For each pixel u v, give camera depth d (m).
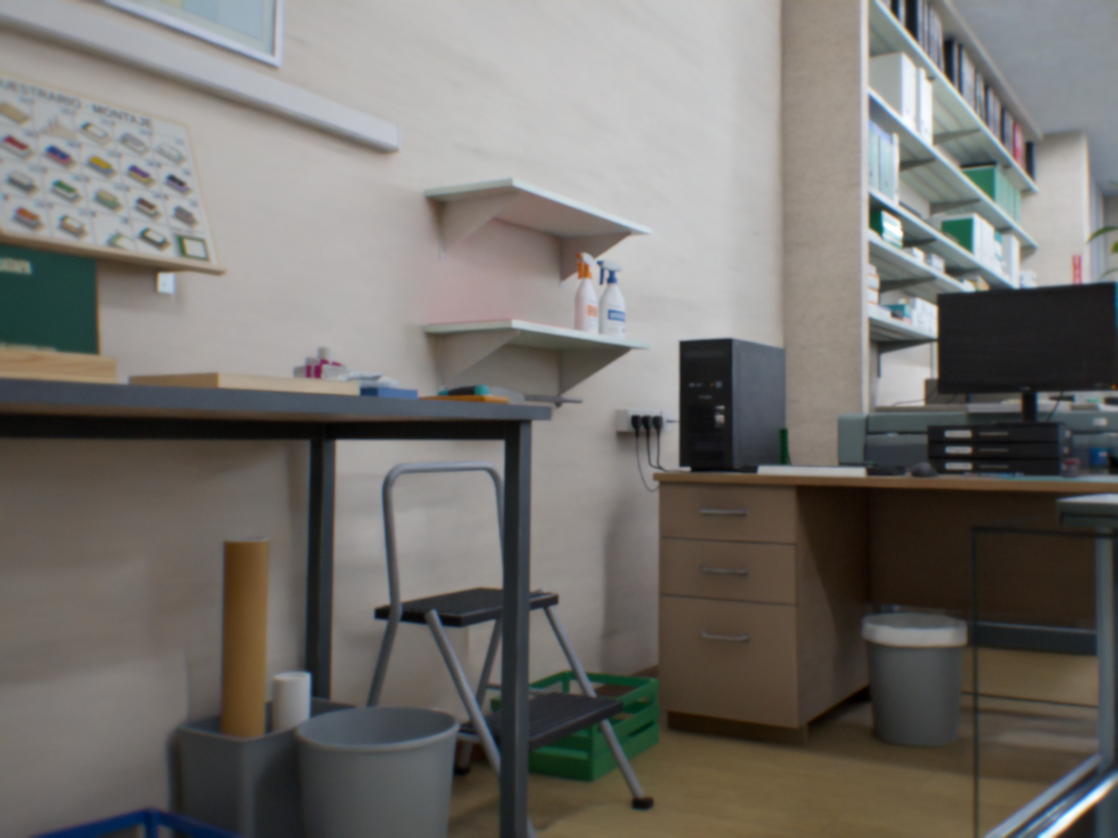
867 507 3.586
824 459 4.771
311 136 2.434
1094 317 3.141
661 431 3.756
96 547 1.955
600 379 3.492
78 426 1.867
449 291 2.838
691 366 3.326
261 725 2.059
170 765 2.074
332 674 2.452
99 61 1.976
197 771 2.019
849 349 4.741
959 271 7.086
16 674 1.808
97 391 1.307
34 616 1.844
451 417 1.914
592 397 3.446
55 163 1.828
